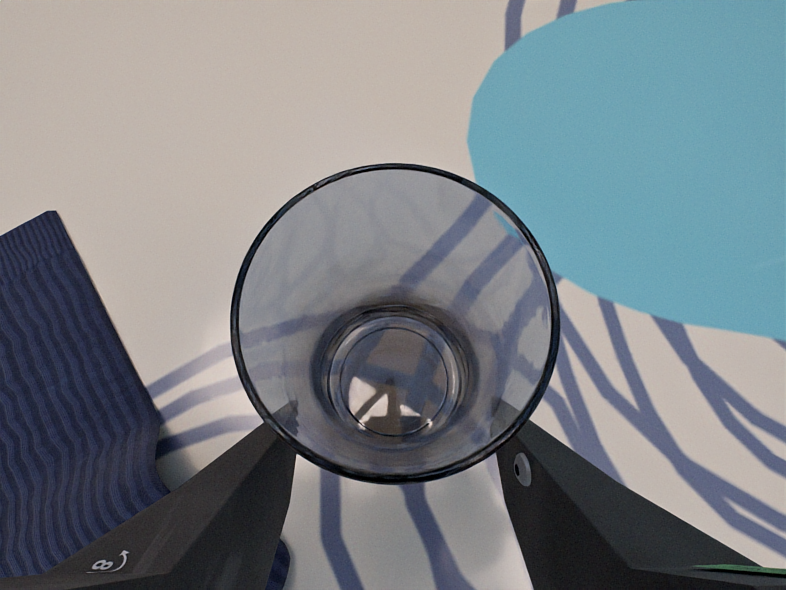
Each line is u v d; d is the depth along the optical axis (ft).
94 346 0.665
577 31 0.795
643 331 0.669
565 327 0.672
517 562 0.600
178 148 0.755
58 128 0.768
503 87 0.771
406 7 0.814
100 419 0.640
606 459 0.628
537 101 0.763
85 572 0.223
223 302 0.691
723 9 0.800
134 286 0.699
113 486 0.549
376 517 0.616
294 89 0.777
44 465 0.622
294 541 0.611
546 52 0.786
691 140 0.741
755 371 0.652
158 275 0.703
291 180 0.737
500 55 0.786
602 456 0.629
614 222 0.710
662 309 0.676
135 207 0.731
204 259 0.708
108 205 0.732
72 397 0.649
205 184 0.738
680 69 0.773
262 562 0.327
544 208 0.718
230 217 0.724
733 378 0.651
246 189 0.735
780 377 0.650
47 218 0.715
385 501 0.620
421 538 0.609
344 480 0.628
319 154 0.747
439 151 0.745
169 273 0.703
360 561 0.603
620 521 0.249
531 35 0.795
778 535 0.602
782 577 0.176
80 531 0.535
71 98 0.781
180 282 0.700
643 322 0.672
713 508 0.611
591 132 0.748
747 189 0.719
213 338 0.678
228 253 0.709
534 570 0.325
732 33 0.788
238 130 0.761
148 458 0.557
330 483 0.627
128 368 0.660
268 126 0.761
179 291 0.696
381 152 0.746
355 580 0.598
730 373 0.652
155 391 0.661
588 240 0.704
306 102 0.771
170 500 0.275
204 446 0.642
